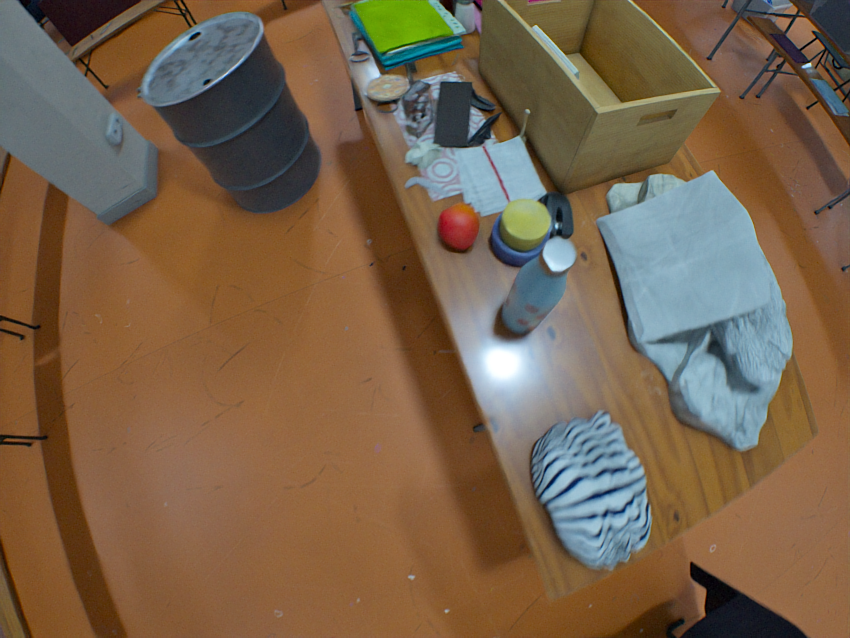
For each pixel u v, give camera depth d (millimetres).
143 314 1514
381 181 1620
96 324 1513
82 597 1169
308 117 1736
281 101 1192
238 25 997
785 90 1797
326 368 1433
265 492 1323
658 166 749
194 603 1200
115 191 1494
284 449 1362
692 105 543
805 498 1209
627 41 659
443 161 758
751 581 1142
